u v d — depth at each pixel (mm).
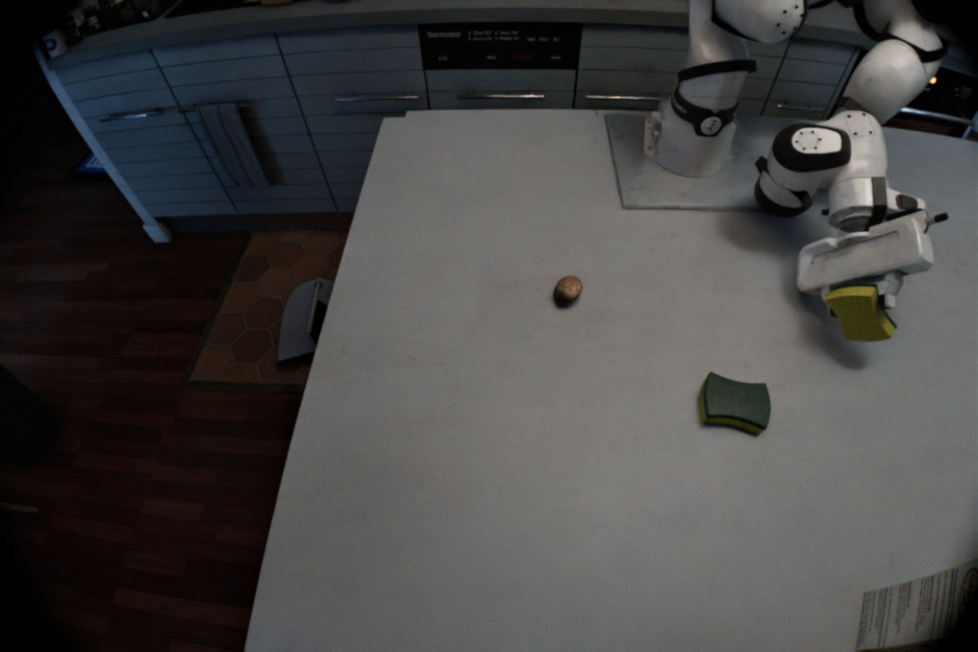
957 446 604
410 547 561
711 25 741
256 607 521
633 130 1013
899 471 590
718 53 748
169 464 1431
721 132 858
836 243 675
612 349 713
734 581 528
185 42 1258
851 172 647
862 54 1227
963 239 841
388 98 1404
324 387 686
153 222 1915
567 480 603
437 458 623
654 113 948
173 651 1127
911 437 617
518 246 838
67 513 1330
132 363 1649
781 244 831
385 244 848
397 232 864
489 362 705
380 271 811
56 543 1273
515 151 995
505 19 1220
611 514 578
